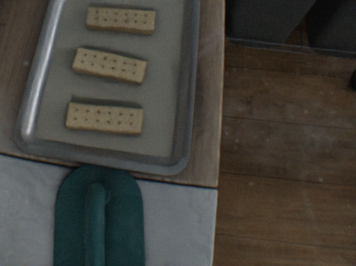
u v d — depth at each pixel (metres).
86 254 0.289
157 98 0.398
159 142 0.373
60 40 0.446
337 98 1.235
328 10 1.078
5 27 0.466
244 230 1.062
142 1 0.462
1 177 0.373
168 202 0.345
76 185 0.358
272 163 1.154
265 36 1.172
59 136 0.387
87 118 0.381
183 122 0.375
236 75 1.325
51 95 0.412
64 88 0.414
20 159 0.381
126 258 0.319
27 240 0.339
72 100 0.406
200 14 0.448
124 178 0.357
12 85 0.426
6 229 0.346
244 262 1.016
